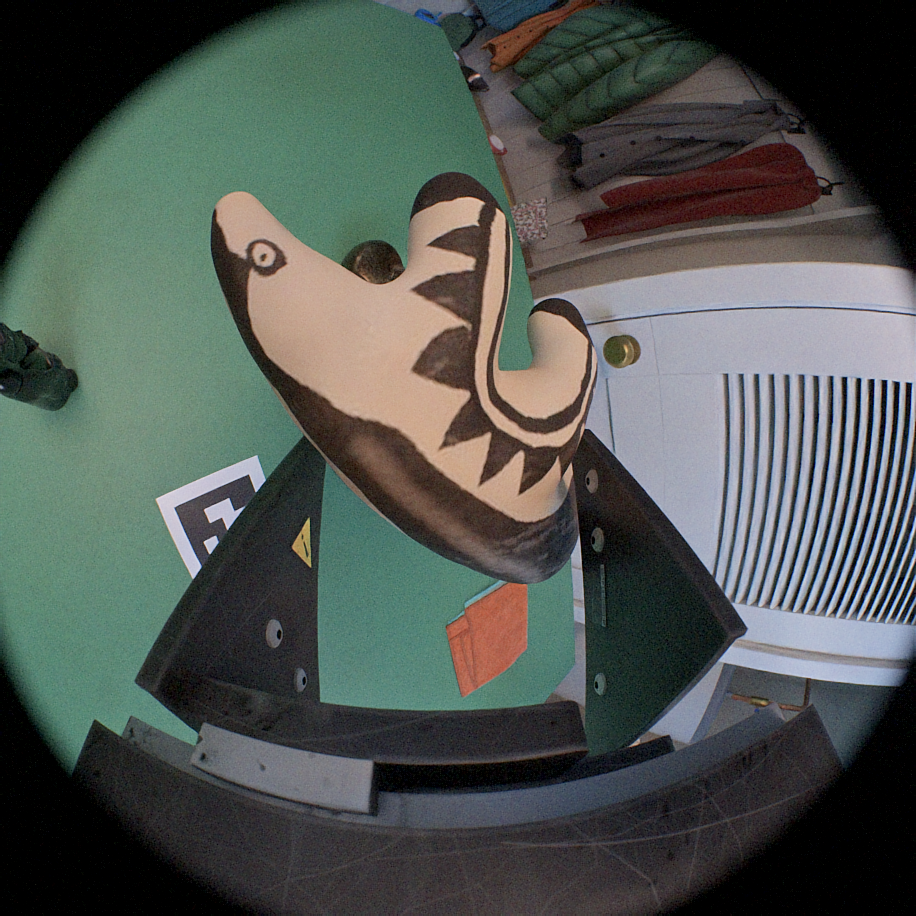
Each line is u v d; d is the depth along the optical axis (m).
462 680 0.432
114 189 0.116
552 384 0.081
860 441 0.255
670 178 0.587
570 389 0.084
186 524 0.212
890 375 0.186
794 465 0.362
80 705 0.116
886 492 0.363
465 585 0.428
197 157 0.160
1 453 0.089
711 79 0.339
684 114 0.421
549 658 0.613
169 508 0.202
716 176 0.487
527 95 0.652
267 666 0.054
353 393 0.058
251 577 0.054
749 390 0.385
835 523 0.310
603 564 0.076
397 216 0.317
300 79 0.191
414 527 0.075
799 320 0.284
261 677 0.051
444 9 0.546
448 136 0.349
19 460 0.104
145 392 0.183
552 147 0.849
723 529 0.497
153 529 0.193
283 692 0.058
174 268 0.181
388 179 0.301
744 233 0.565
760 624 0.442
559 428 0.077
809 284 0.243
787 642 0.396
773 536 0.421
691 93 0.423
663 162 0.624
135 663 0.168
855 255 0.343
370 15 0.198
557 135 0.727
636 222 0.778
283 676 0.059
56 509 0.131
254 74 0.153
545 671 0.610
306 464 0.084
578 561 0.753
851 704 0.472
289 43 0.155
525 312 0.478
